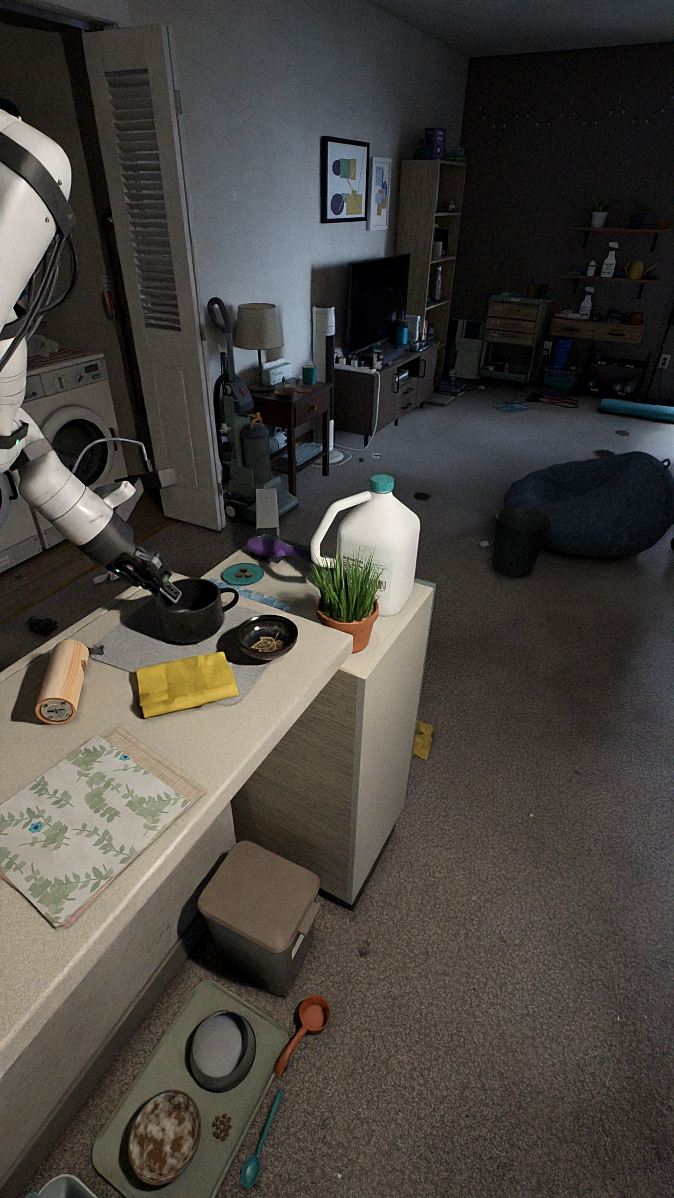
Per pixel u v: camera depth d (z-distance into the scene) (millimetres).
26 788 693
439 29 3946
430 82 4309
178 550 2973
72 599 2606
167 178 2250
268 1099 1177
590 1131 1143
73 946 553
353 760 1144
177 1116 1146
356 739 1105
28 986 525
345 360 3972
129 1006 1235
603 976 1371
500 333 5283
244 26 2672
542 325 5305
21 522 2760
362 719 1066
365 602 984
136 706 811
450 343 5851
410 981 1357
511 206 5108
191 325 2539
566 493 3201
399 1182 1081
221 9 2537
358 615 1014
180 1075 1205
